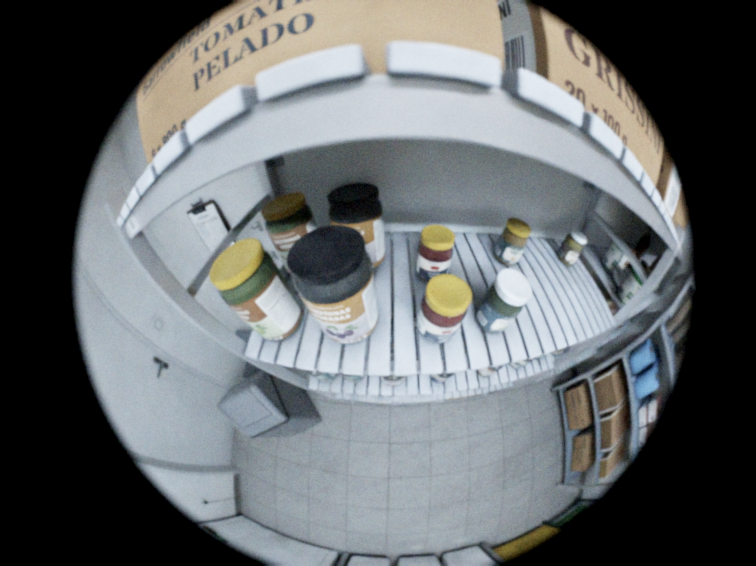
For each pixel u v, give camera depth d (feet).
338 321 0.884
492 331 1.074
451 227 1.926
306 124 0.179
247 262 0.765
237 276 0.712
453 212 1.786
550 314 1.147
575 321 1.050
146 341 1.388
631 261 0.713
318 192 1.656
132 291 1.196
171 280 0.544
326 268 0.700
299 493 2.314
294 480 2.615
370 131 0.193
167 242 1.968
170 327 2.143
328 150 1.349
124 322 0.889
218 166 0.199
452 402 4.263
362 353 1.108
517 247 1.346
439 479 2.723
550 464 1.943
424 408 4.239
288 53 0.175
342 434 3.798
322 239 0.838
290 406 3.006
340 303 0.782
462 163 1.393
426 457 3.250
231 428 3.263
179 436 1.306
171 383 1.868
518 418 3.493
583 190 1.254
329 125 0.184
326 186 1.612
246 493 1.750
